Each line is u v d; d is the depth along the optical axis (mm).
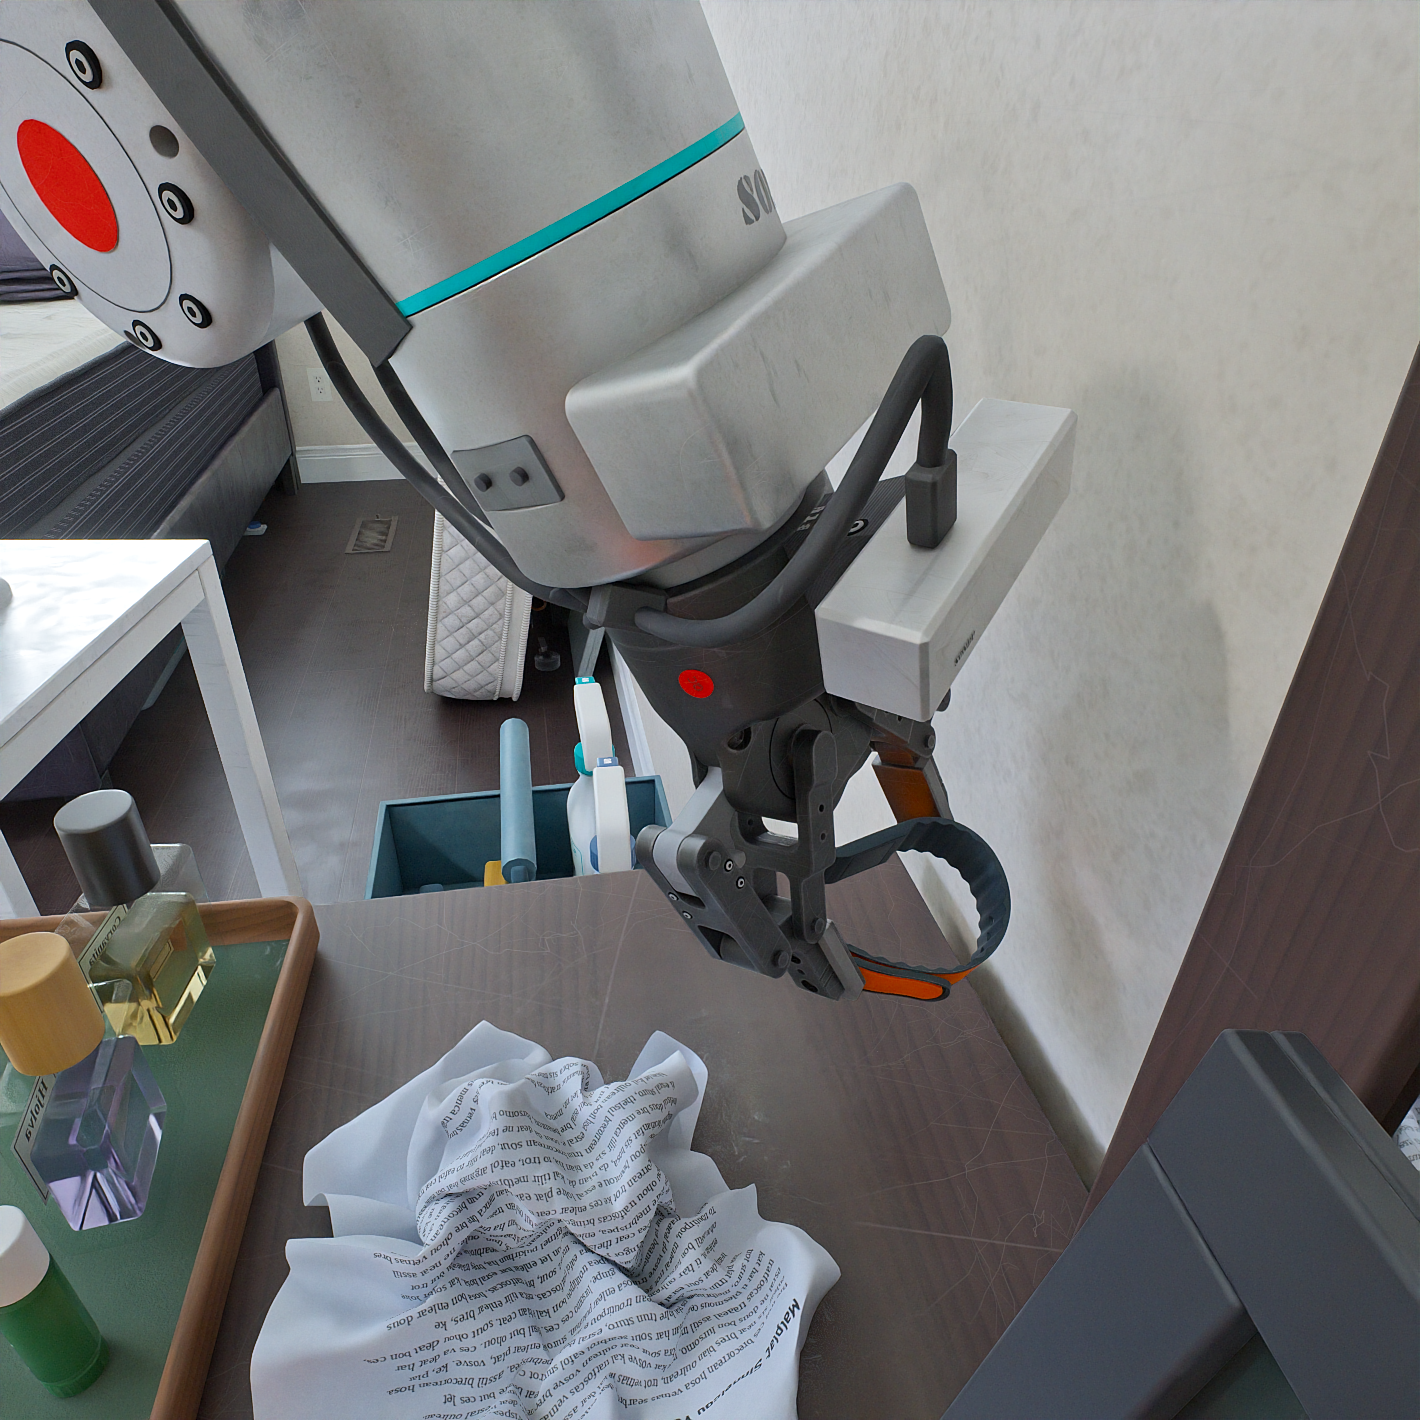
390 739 2054
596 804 702
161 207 210
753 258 197
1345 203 217
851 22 505
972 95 384
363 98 163
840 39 523
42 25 190
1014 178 359
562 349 187
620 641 256
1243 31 242
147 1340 273
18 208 237
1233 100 248
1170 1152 128
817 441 191
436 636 1974
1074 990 366
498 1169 273
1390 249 207
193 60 172
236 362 2983
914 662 184
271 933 415
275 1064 345
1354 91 212
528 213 173
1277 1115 112
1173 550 288
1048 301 344
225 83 174
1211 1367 122
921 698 190
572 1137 297
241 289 223
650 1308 272
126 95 194
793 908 291
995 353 385
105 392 2035
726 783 268
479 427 203
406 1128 325
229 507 2565
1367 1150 109
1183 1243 124
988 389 393
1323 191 223
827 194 566
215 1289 277
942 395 174
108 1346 271
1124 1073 336
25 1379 263
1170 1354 123
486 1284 281
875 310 204
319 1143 319
